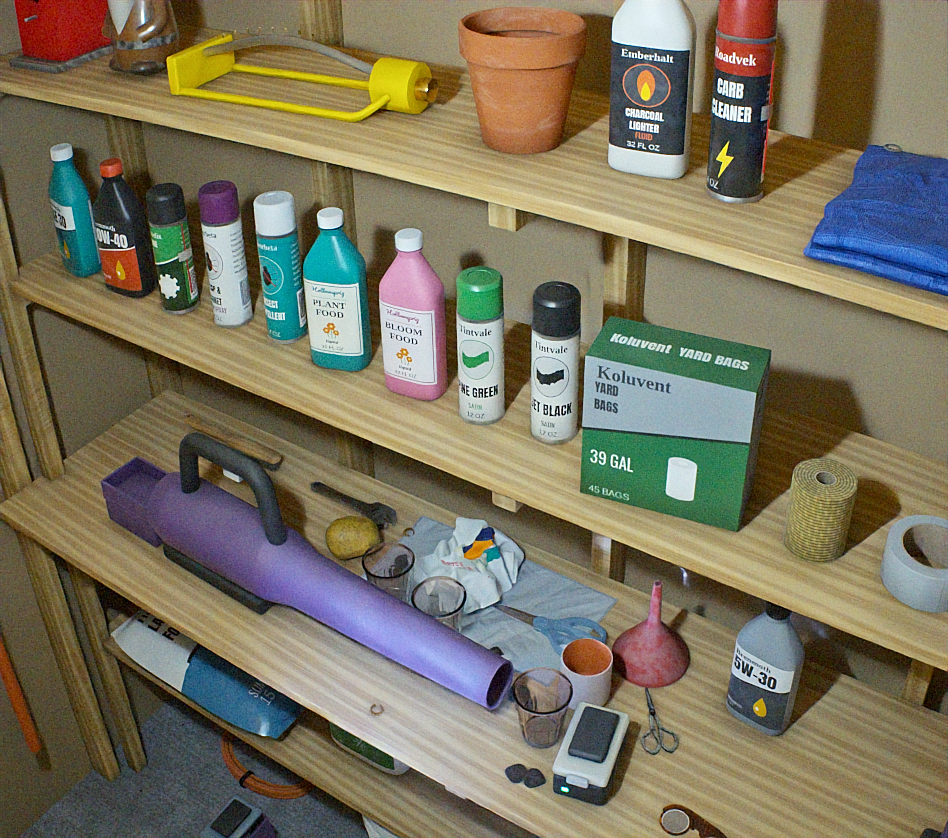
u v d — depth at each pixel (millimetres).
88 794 2574
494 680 1648
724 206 1164
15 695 2121
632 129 1208
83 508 2083
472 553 1883
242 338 1736
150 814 2531
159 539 1978
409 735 1627
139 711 2740
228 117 1441
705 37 1432
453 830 2004
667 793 1526
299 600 1751
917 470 1418
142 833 2484
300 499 2098
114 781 2610
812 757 1564
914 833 1439
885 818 1465
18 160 1989
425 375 1552
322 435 2297
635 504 1371
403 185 1861
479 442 1492
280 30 1858
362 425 1531
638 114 1196
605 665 1678
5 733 2346
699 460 1299
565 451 1472
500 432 1510
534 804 1519
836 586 1242
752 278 1562
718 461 1289
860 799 1495
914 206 1070
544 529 2043
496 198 1220
